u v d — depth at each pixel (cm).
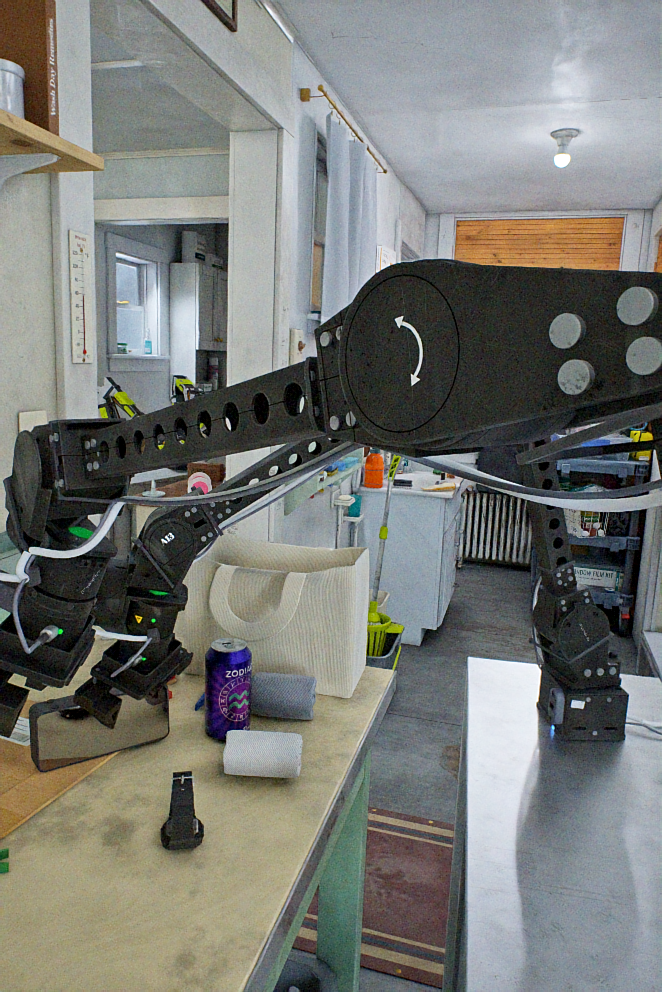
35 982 55.5
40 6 98.2
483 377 22.2
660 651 299.3
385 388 25.5
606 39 220.2
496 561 510.2
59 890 65.1
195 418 40.5
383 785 238.3
